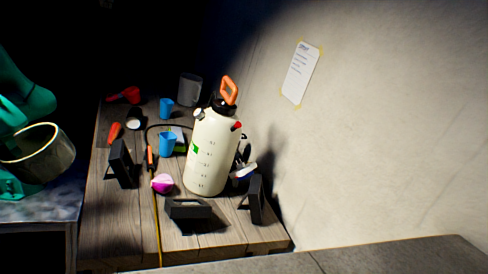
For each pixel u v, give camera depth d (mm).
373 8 772
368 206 748
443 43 604
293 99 1077
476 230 537
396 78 697
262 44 1338
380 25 748
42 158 541
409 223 645
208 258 995
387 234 693
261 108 1306
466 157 553
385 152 713
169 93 1851
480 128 537
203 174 1005
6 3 1881
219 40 1894
